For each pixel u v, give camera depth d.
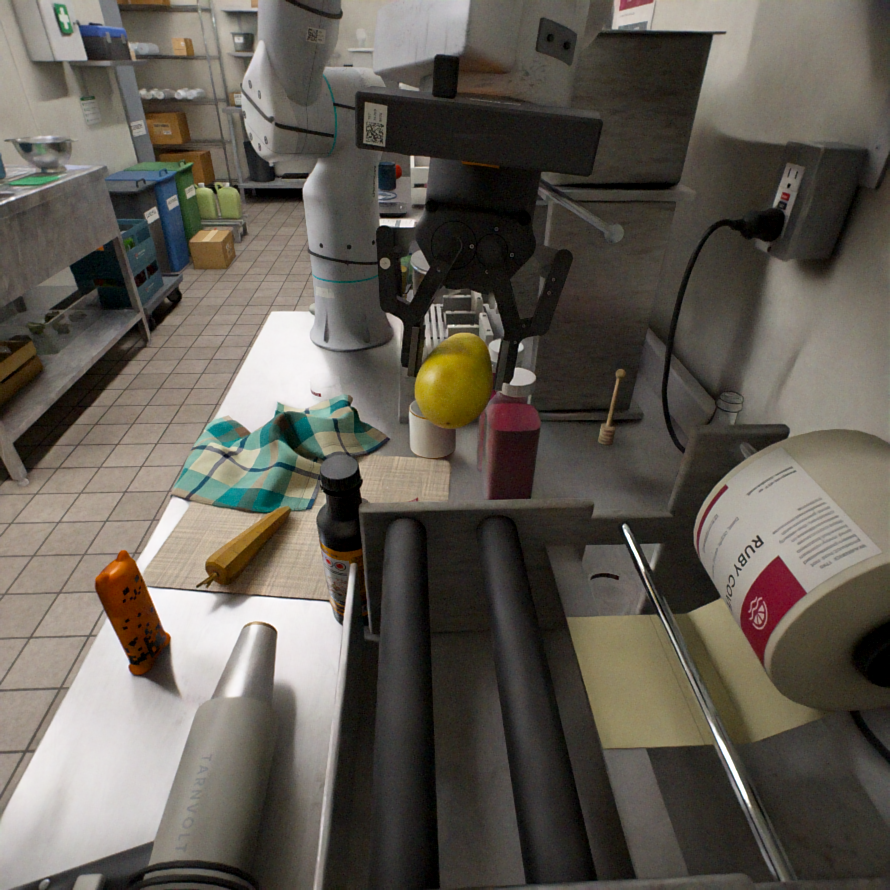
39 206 2.193
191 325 3.389
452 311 0.979
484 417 0.675
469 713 0.446
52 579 1.743
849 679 0.290
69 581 1.737
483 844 0.372
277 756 0.429
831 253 0.590
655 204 0.675
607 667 0.359
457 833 0.377
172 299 3.671
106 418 2.515
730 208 0.777
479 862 0.364
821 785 0.405
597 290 0.731
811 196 0.554
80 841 0.381
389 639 0.342
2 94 2.958
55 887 0.317
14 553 1.831
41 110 3.269
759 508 0.298
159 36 5.761
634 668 0.359
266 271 4.253
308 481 0.689
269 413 0.840
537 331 0.400
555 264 0.384
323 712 0.458
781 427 0.402
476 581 0.472
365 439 0.777
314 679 0.482
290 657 0.500
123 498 2.064
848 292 0.570
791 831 0.380
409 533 0.415
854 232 0.561
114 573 0.437
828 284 0.597
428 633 0.354
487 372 0.416
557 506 0.430
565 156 0.285
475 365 0.409
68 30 3.263
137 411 2.567
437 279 0.393
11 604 1.662
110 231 2.707
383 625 0.356
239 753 0.370
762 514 0.295
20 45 3.102
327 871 0.284
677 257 0.935
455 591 0.477
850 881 0.244
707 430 0.398
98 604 1.666
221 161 6.421
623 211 0.678
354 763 0.408
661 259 0.713
